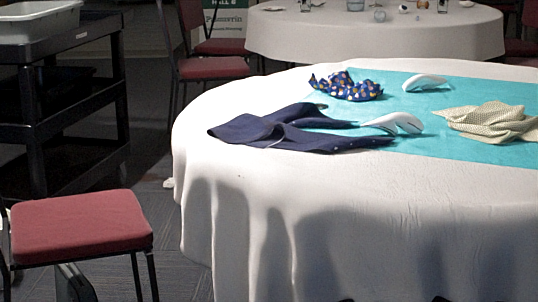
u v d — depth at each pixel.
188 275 2.765
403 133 1.916
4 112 3.044
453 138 1.865
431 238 1.381
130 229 2.029
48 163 3.462
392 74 2.601
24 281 2.727
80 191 3.168
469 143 1.823
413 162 1.698
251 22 4.246
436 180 1.582
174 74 4.001
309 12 4.227
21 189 3.135
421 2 4.333
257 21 4.146
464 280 1.390
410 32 3.675
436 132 1.918
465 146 1.800
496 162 1.681
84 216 2.107
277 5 4.572
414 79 2.319
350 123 2.015
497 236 1.353
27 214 2.139
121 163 3.544
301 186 1.530
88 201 2.222
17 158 3.437
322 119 1.970
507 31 6.469
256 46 4.185
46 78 3.452
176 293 2.633
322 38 3.784
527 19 4.867
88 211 2.142
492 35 3.935
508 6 5.772
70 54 7.280
